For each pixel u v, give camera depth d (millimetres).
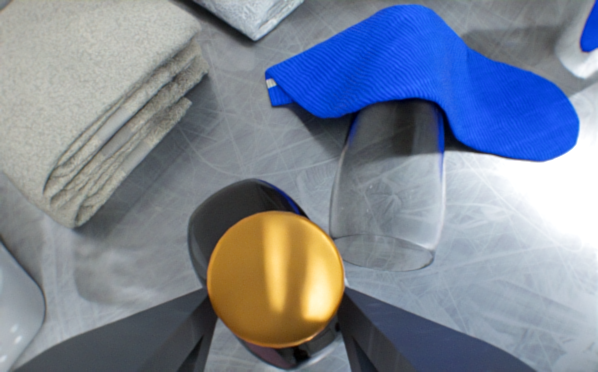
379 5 362
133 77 269
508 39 352
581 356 264
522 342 269
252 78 336
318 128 321
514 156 311
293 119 324
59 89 264
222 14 342
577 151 316
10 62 272
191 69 321
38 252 288
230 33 351
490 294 280
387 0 364
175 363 98
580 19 300
